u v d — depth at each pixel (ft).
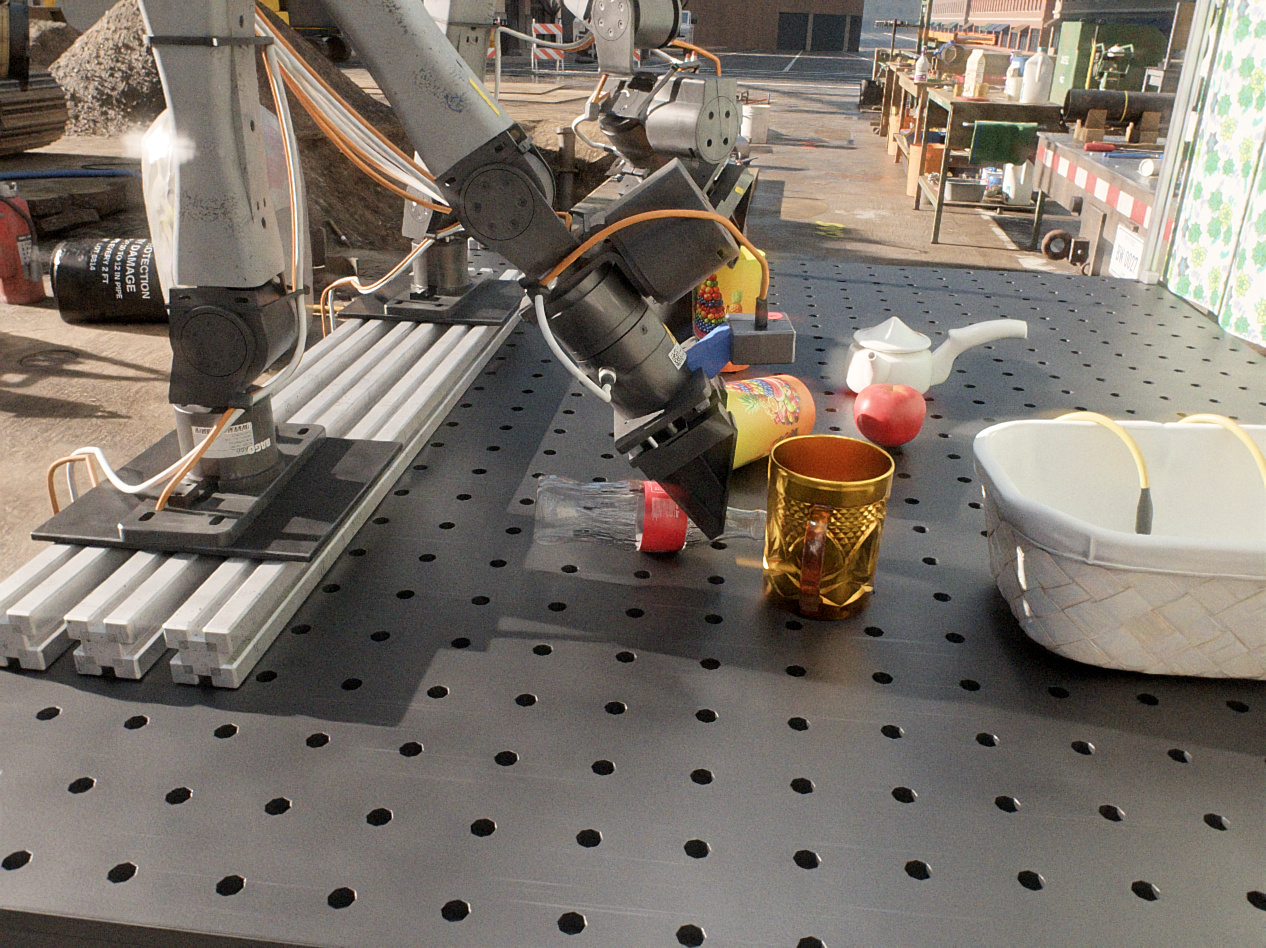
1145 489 2.338
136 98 34.710
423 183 2.230
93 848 1.578
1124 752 1.852
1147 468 2.413
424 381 3.257
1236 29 4.586
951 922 1.493
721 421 2.218
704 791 1.734
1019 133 19.127
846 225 22.028
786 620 2.232
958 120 19.463
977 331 3.456
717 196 3.273
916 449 3.137
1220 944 1.465
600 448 3.080
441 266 3.909
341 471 2.513
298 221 2.266
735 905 1.513
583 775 1.763
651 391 2.230
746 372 3.767
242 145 2.065
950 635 2.205
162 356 12.804
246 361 2.185
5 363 12.430
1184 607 1.941
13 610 1.942
